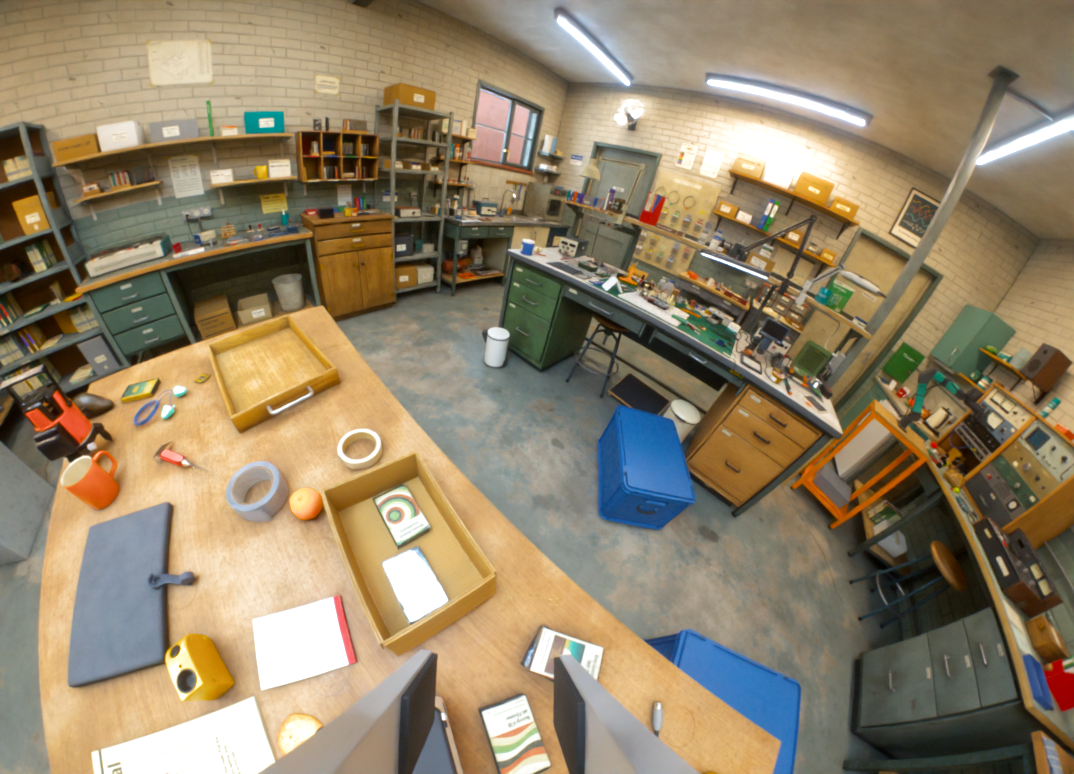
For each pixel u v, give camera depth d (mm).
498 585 430
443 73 2023
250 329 746
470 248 3672
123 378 516
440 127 2306
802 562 1258
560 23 1610
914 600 840
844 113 1184
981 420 673
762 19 837
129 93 627
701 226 2791
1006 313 813
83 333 950
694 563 1243
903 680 447
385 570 396
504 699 293
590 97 2913
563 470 1607
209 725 157
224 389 565
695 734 256
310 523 434
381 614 354
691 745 244
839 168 1613
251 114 1175
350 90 1643
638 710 291
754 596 1101
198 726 149
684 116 2366
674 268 3210
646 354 2956
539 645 341
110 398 455
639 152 2881
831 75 950
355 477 445
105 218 890
